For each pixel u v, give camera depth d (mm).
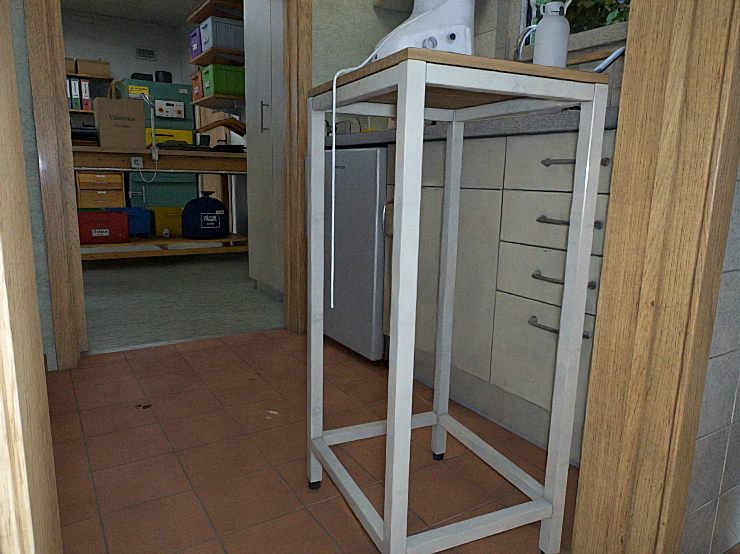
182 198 6144
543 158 1338
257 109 3098
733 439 1021
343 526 1147
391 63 771
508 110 1072
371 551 1074
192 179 6145
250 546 1078
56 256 1918
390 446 850
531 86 820
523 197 1403
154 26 6233
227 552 1061
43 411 341
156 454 1419
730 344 942
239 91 4258
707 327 860
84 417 1620
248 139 3264
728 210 829
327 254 2288
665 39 833
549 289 1356
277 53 2796
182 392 1821
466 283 1618
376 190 1928
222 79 4168
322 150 1129
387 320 2005
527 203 1393
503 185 1463
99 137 3822
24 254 310
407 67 730
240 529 1131
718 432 980
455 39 912
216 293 3319
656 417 896
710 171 800
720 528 1063
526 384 1448
